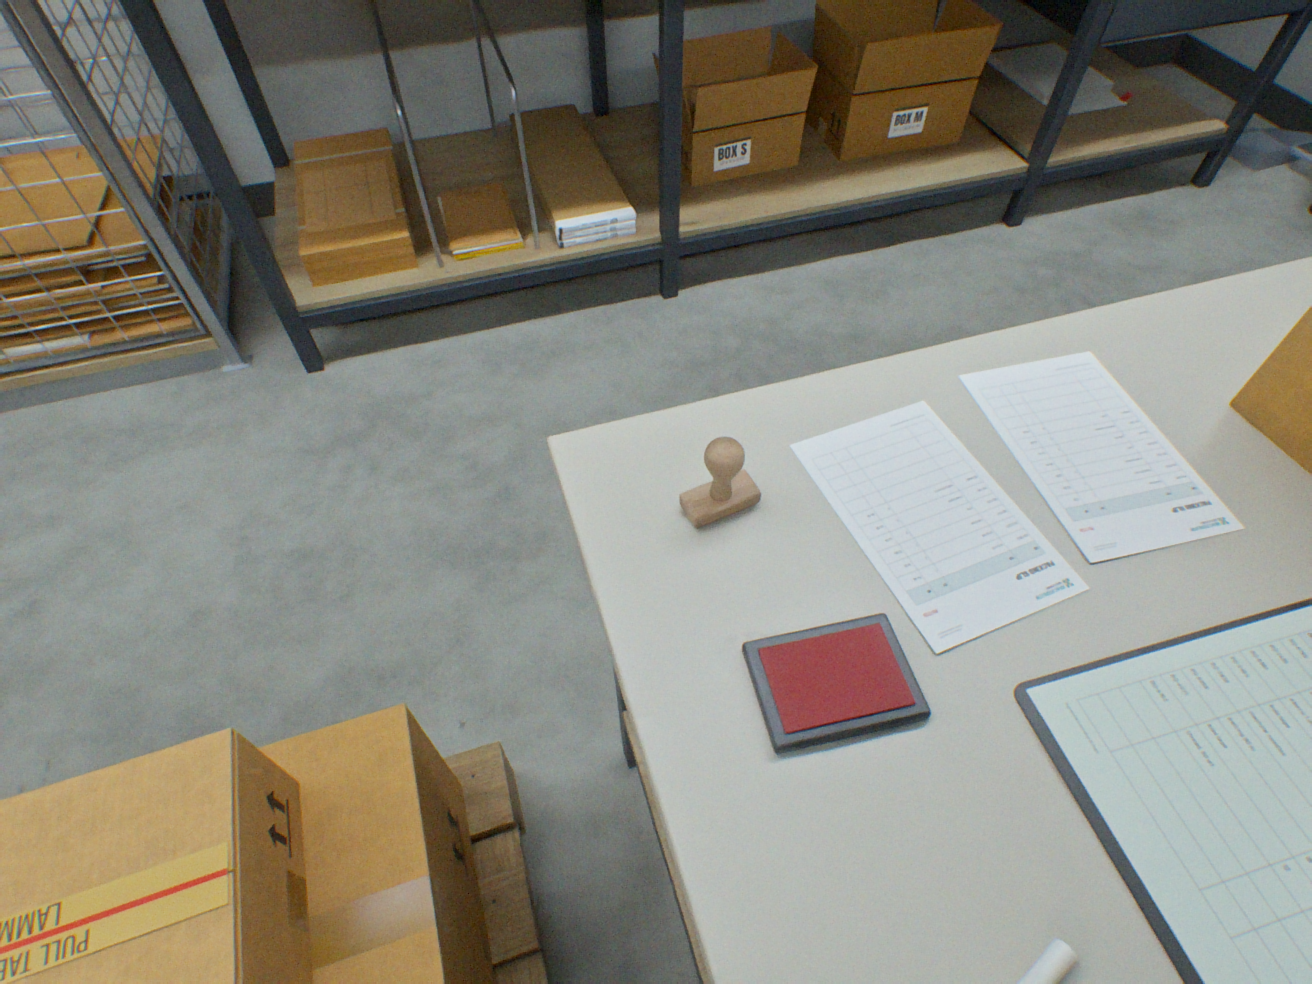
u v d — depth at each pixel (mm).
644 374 1811
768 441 668
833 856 462
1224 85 2645
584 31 2109
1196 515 615
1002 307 1956
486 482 1613
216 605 1435
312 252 1671
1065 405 691
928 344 1871
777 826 473
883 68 1875
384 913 724
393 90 1492
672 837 470
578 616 1416
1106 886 451
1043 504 624
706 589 577
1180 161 2385
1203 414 685
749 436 671
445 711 1306
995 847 465
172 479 1622
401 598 1442
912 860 461
